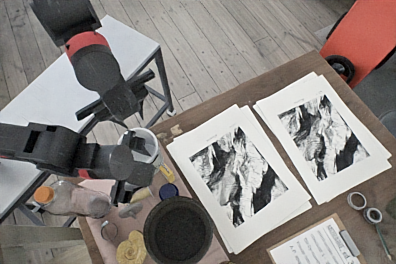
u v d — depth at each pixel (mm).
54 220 1278
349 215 683
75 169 399
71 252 1019
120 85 386
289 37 1722
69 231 812
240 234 665
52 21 314
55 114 804
